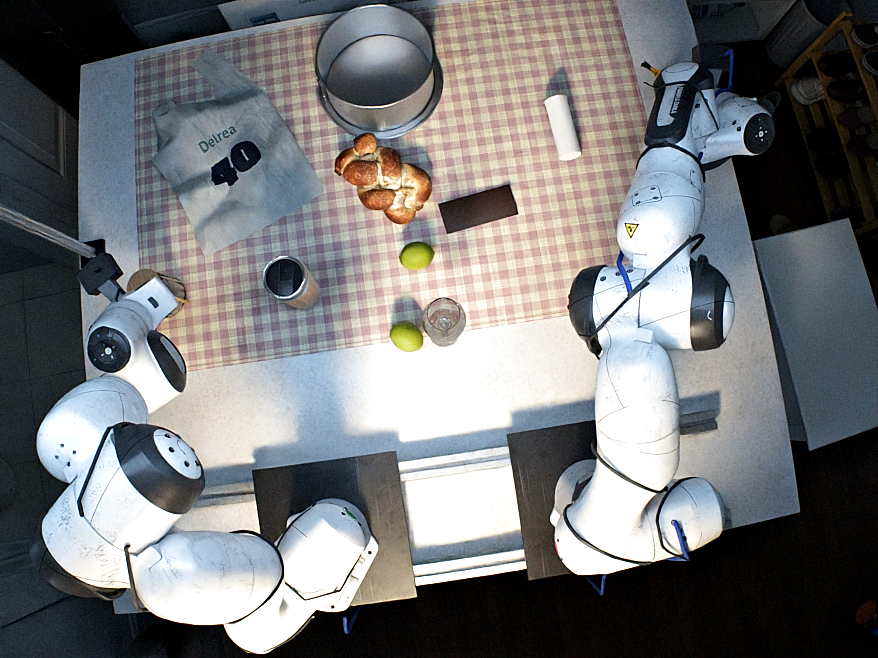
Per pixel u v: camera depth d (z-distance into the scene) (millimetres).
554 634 2034
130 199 1355
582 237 1338
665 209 773
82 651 1586
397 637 2035
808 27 2025
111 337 886
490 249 1334
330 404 1292
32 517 2086
